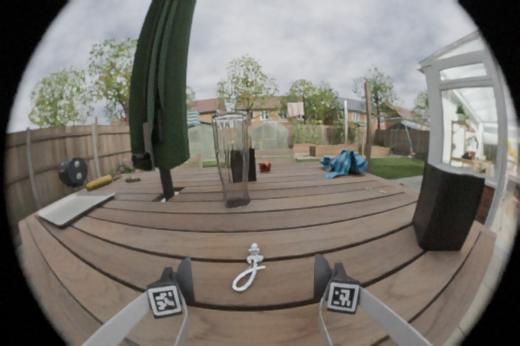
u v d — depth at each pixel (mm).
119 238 172
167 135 351
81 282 57
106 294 68
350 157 519
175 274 86
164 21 237
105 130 2371
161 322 69
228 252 179
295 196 367
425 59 869
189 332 68
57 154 968
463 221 68
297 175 565
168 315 51
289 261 160
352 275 122
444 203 91
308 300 106
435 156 1197
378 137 9469
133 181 566
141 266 130
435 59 696
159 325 65
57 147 952
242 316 91
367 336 51
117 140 2869
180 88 325
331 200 321
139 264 133
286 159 1251
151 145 333
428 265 86
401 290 78
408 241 141
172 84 318
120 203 318
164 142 354
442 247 90
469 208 61
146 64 267
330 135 9646
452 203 82
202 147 7586
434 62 730
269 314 93
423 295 57
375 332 51
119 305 65
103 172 2389
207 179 567
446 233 87
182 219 263
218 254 174
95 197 345
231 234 220
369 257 140
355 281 61
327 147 6426
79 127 1507
